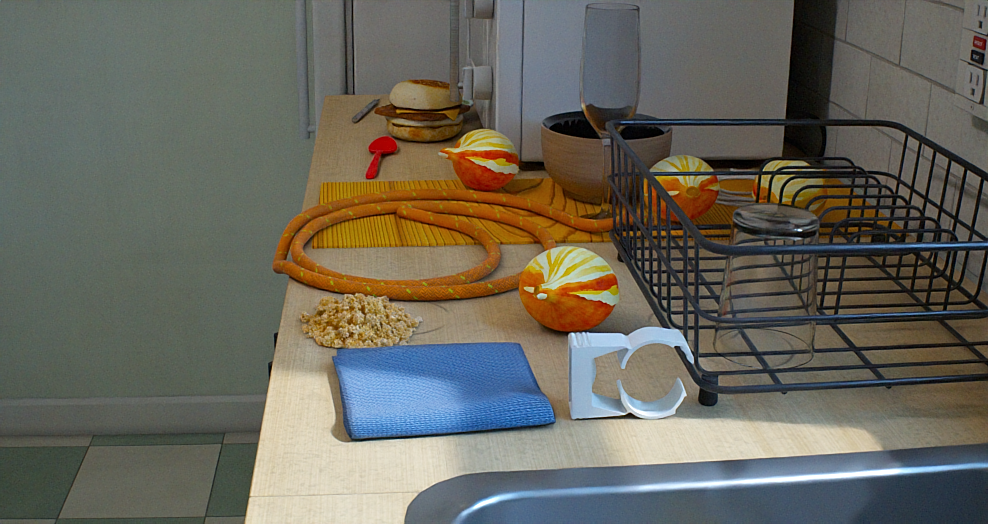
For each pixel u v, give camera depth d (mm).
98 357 2557
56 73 2334
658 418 778
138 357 2567
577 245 1112
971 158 1044
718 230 1151
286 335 902
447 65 1817
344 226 1147
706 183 1142
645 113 1338
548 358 869
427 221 1152
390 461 721
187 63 2358
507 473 705
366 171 1349
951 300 988
